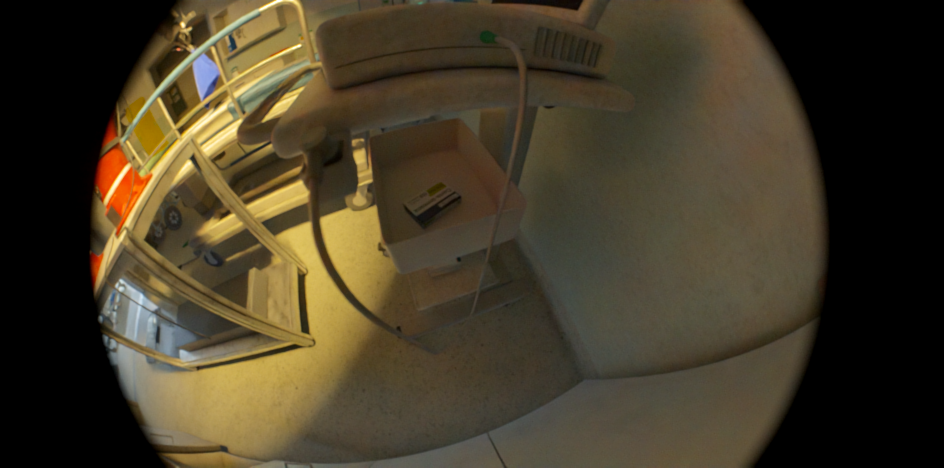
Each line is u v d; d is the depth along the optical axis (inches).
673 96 7.98
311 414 22.70
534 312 33.97
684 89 6.89
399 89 4.84
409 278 25.58
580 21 4.82
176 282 7.39
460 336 31.90
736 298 6.41
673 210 11.41
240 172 38.08
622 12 7.31
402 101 5.01
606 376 22.45
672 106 8.45
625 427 8.54
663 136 10.26
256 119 5.34
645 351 15.84
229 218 28.45
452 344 31.18
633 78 10.30
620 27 8.43
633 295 17.23
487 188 20.71
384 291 35.61
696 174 8.65
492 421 24.57
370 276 37.03
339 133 4.89
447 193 19.48
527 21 4.55
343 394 25.58
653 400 9.12
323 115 4.43
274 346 23.83
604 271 20.95
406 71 5.28
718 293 8.05
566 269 28.08
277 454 16.47
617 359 20.25
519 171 18.49
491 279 26.45
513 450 13.58
